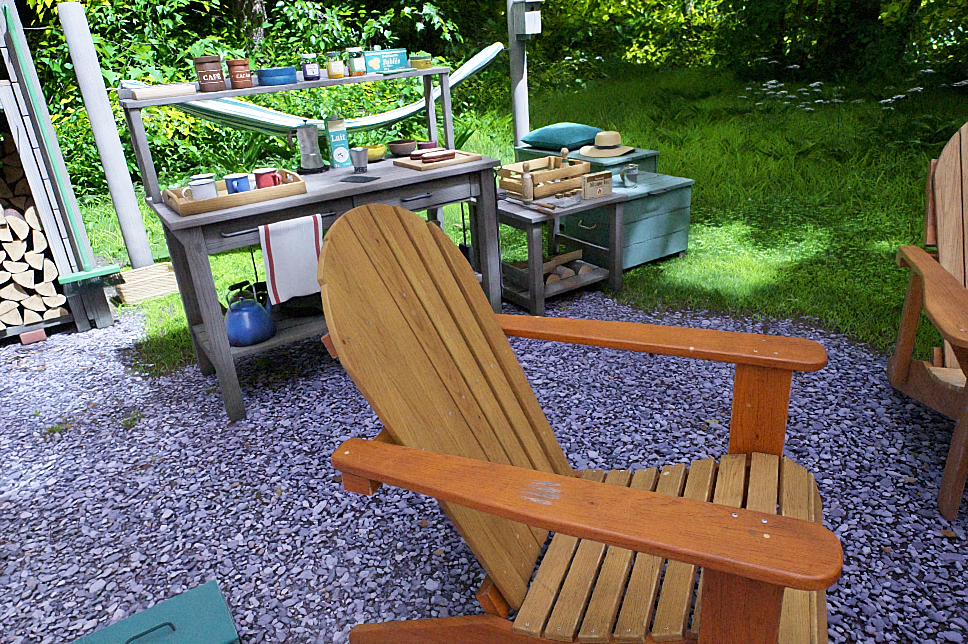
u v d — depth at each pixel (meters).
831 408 2.339
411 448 1.212
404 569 1.792
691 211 4.707
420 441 1.278
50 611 1.755
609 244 3.385
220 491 2.168
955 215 2.096
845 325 2.940
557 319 1.688
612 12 15.575
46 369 3.096
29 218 3.238
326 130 2.881
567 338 1.608
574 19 15.727
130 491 2.188
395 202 2.650
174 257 2.702
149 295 3.814
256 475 2.235
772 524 0.972
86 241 3.350
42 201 3.218
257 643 1.601
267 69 2.601
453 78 4.824
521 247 4.208
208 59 2.478
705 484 1.495
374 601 1.710
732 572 0.919
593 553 1.437
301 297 3.010
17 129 3.084
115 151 3.731
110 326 3.523
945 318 1.669
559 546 1.483
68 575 1.851
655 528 0.981
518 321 1.693
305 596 1.725
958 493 1.772
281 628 1.652
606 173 3.242
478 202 2.893
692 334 1.557
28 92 3.050
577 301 3.394
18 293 3.307
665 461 2.147
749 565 0.906
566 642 1.258
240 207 2.343
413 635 1.429
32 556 1.954
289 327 2.730
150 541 1.979
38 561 1.918
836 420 2.277
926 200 2.168
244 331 2.562
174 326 3.456
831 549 0.920
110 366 3.102
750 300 3.211
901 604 1.576
